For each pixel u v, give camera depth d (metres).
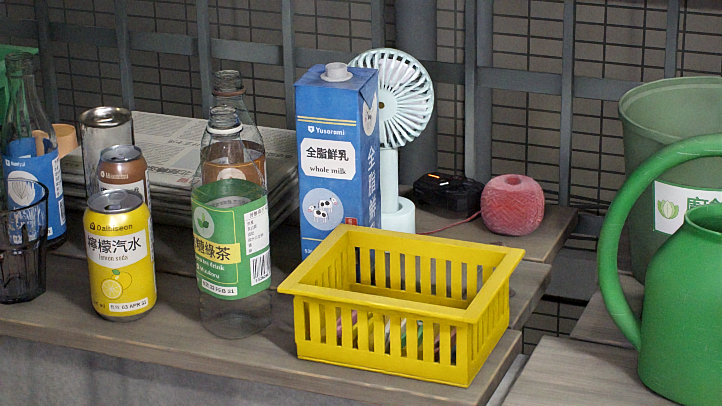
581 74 4.098
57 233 1.733
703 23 3.926
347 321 1.466
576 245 4.291
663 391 1.415
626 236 1.738
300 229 1.616
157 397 1.582
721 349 1.368
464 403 1.425
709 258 1.359
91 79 4.681
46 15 2.028
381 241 1.569
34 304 1.622
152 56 4.570
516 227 1.731
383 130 1.671
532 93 4.170
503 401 1.424
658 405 1.411
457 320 1.406
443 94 4.268
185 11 4.472
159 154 1.849
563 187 1.842
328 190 1.587
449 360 1.440
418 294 1.576
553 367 1.478
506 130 4.239
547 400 1.423
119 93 4.663
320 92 1.547
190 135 1.903
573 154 4.192
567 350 1.507
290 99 1.934
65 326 1.576
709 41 3.938
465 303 1.560
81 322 1.583
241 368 1.505
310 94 1.551
